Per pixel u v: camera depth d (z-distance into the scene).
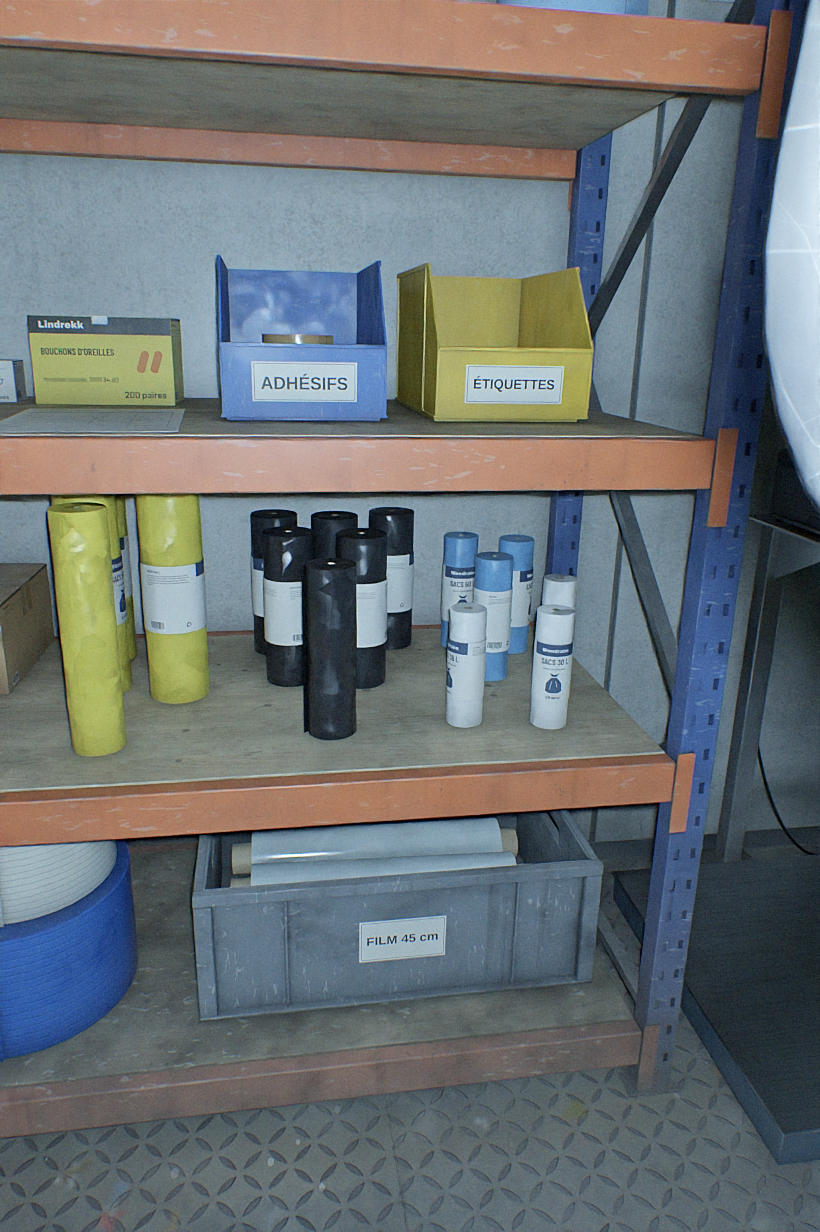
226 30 0.824
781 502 1.518
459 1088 1.328
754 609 1.703
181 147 1.348
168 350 1.289
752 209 0.952
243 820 1.077
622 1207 1.152
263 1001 1.299
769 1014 1.364
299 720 1.251
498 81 1.052
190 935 1.469
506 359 1.123
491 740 1.202
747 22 1.001
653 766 1.148
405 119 1.248
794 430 0.152
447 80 1.052
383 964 1.313
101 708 1.117
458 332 1.438
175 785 1.068
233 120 1.276
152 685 1.304
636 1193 1.171
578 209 1.458
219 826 1.074
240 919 1.250
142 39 0.815
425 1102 1.303
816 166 0.146
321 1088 1.222
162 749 1.156
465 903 1.304
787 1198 1.168
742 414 1.021
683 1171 1.203
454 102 1.151
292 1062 1.220
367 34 0.843
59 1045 1.239
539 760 1.153
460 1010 1.318
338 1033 1.270
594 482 1.017
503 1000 1.340
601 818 1.885
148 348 1.285
